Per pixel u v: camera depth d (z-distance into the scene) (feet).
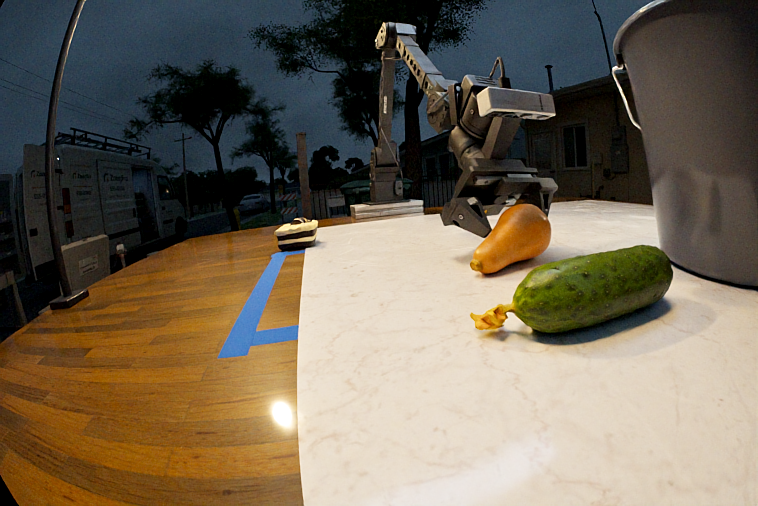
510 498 0.207
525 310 0.503
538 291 0.493
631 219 1.833
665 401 0.270
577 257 0.529
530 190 1.110
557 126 17.848
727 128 0.419
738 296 0.456
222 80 16.483
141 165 15.141
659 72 0.583
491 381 0.413
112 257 11.223
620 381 0.346
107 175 10.666
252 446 0.280
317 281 0.971
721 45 0.328
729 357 0.283
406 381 0.433
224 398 0.368
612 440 0.245
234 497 0.193
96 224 9.530
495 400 0.369
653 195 0.867
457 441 0.301
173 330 0.581
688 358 0.335
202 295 0.856
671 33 0.462
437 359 0.490
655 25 0.503
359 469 0.262
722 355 0.298
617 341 0.452
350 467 0.264
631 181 13.387
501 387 0.395
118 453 0.173
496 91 0.810
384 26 1.901
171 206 20.431
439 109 1.290
